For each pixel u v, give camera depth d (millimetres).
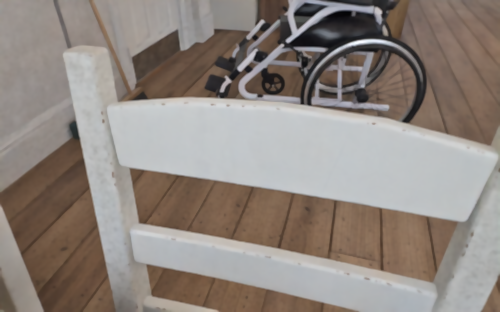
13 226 1361
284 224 1352
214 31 3516
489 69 2577
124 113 305
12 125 1559
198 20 3120
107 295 1108
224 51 3011
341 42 1490
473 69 2584
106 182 340
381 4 1553
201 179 1580
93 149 325
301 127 270
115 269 397
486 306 1056
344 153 270
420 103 1603
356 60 2776
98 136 317
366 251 1233
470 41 3114
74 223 1368
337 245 1257
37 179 1599
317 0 1443
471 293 286
